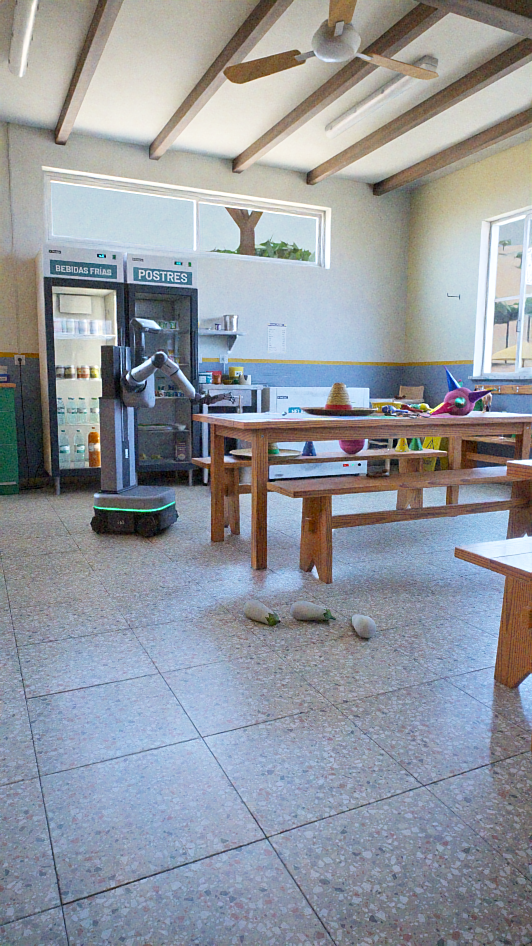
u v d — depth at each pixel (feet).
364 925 3.524
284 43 12.705
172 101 15.371
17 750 5.166
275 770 4.930
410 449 14.724
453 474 10.841
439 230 21.066
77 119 16.472
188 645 7.258
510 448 18.794
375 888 3.783
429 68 13.213
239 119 16.389
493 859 4.022
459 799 4.603
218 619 8.060
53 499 16.154
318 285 21.254
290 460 12.831
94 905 3.647
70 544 11.709
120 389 12.448
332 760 5.066
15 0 11.277
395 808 4.498
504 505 11.438
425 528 13.246
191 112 15.149
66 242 18.017
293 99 15.209
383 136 16.717
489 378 19.226
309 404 19.236
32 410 17.936
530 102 15.265
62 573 9.936
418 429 11.264
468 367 20.192
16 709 5.811
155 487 13.210
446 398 12.121
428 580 9.733
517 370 18.831
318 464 19.662
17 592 9.030
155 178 18.509
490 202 18.976
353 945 3.398
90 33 12.129
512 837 4.220
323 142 17.906
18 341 17.513
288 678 6.464
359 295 21.985
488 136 16.835
